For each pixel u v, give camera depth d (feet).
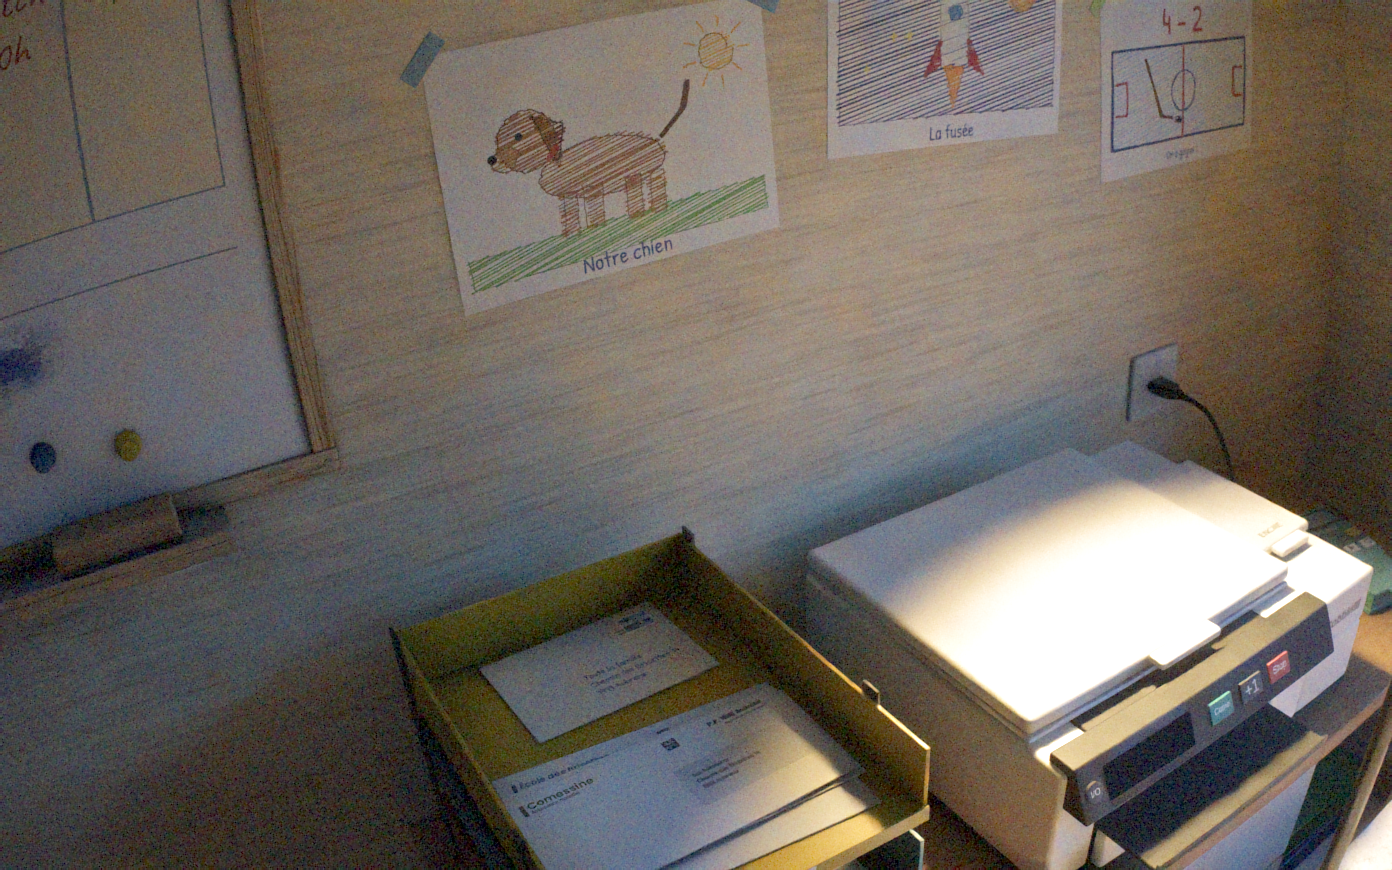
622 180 3.120
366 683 3.283
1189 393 4.827
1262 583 3.294
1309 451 5.598
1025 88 3.722
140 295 2.528
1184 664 3.121
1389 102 4.537
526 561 3.416
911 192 3.641
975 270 3.904
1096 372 4.434
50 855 2.896
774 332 3.570
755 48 3.169
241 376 2.737
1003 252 3.941
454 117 2.815
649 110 3.081
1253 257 4.746
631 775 2.685
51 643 2.720
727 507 3.729
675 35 3.034
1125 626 3.173
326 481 2.999
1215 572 3.361
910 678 3.306
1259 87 4.383
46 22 2.155
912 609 3.338
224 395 2.730
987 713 3.033
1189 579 3.343
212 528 2.711
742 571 3.862
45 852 2.883
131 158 2.398
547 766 2.754
